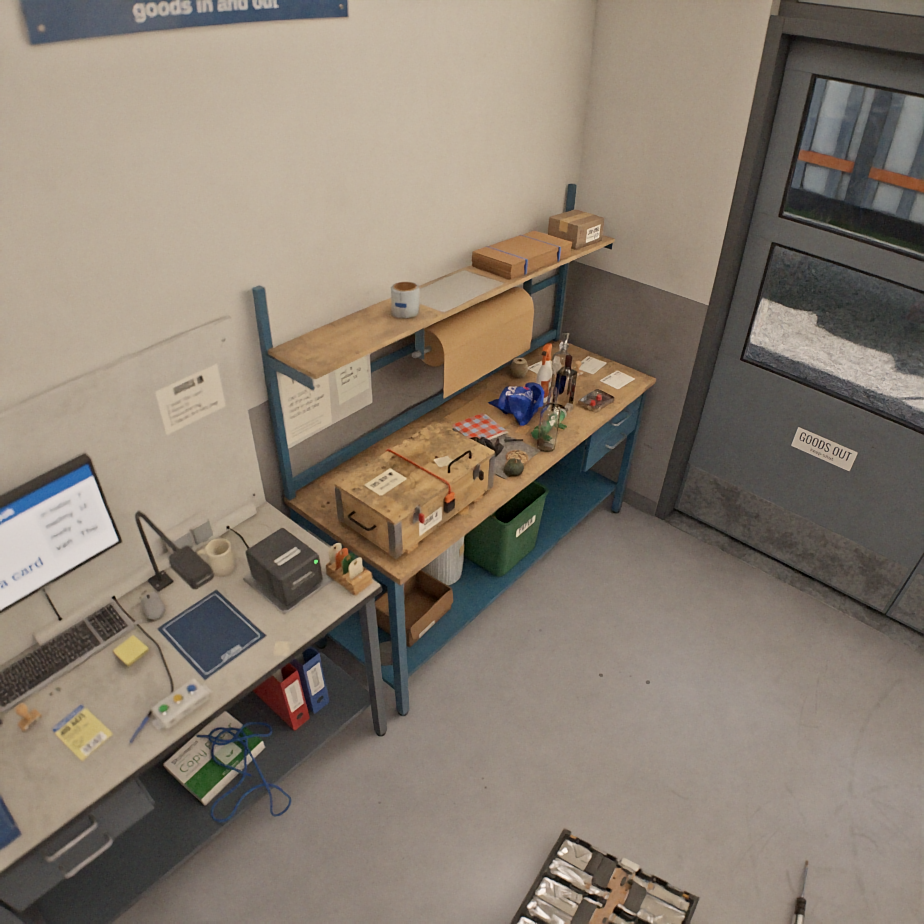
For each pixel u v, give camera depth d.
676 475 3.488
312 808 2.351
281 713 2.377
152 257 1.647
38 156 1.311
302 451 2.421
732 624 3.099
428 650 2.745
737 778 2.467
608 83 2.706
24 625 1.745
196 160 1.616
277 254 1.958
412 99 2.074
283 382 2.174
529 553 3.210
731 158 2.529
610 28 2.571
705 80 2.437
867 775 2.449
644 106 2.656
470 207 2.544
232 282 1.879
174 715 1.616
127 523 1.904
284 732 2.371
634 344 3.281
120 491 1.840
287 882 2.124
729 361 3.113
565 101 2.696
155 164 1.536
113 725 1.612
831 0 2.098
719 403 3.255
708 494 3.549
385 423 2.728
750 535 3.481
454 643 2.995
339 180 2.008
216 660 1.799
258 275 1.939
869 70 2.136
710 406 3.298
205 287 1.815
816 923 2.009
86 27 1.249
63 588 1.808
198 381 1.899
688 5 2.325
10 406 1.509
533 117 2.585
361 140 1.998
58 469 1.576
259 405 2.167
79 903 1.818
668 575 3.354
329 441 2.512
